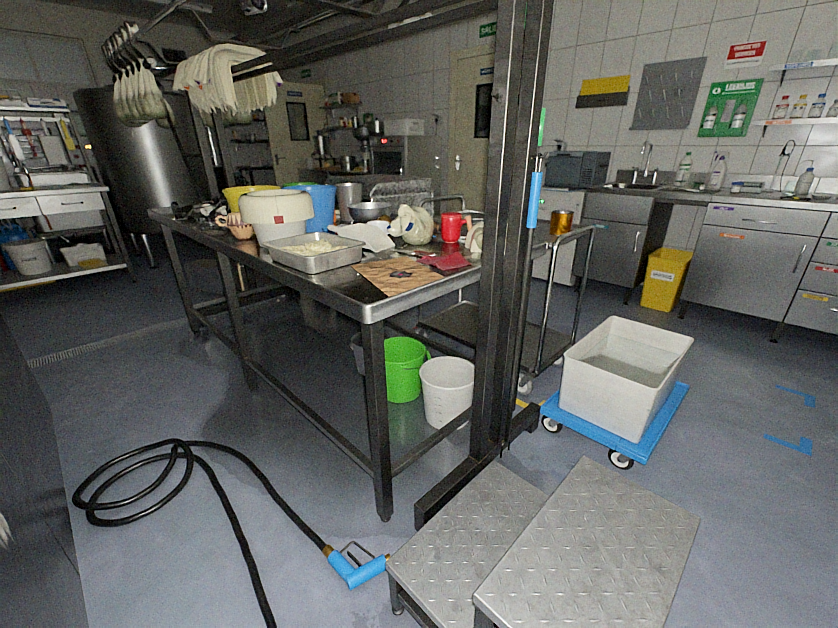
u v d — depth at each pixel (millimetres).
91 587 1154
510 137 969
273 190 1657
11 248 3176
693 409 1895
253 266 1352
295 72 6271
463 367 1859
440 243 1615
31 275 3292
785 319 2401
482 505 1153
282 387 1727
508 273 1216
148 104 2205
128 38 2109
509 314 1264
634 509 889
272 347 2504
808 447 1654
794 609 1086
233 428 1794
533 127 1029
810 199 2229
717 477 1512
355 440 1715
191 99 2198
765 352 2396
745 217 2386
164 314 3003
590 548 805
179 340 2603
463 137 4377
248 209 1466
